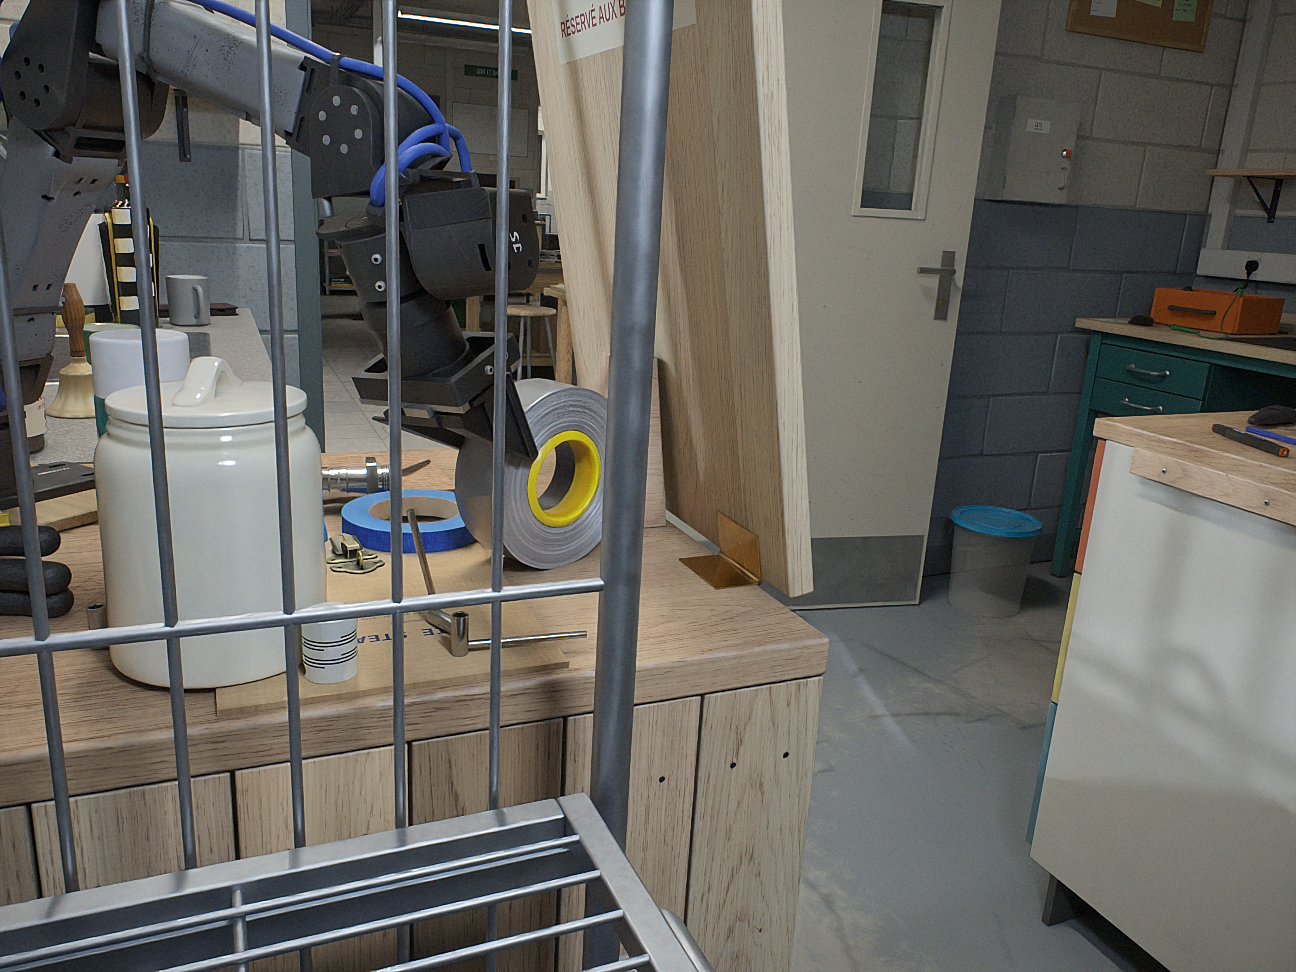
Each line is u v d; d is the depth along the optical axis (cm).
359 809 60.3
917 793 214.2
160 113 74.8
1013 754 232.2
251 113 64.6
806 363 285.6
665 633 70.5
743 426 77.3
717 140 70.8
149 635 44.2
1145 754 154.8
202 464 54.9
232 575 56.9
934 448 303.2
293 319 239.3
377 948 63.4
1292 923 134.7
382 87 61.3
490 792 53.7
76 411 121.3
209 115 220.8
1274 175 308.6
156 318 195.1
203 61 64.6
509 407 73.5
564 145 100.0
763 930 76.9
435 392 66.6
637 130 46.3
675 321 84.7
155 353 41.5
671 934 44.7
